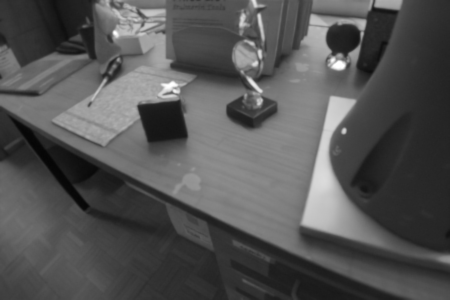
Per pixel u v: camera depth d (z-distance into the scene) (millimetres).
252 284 495
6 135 1511
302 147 342
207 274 884
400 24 189
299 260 231
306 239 239
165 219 1084
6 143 1523
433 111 168
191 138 379
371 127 227
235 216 267
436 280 188
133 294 840
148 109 349
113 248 989
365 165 240
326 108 411
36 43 1520
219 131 387
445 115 161
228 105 409
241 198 284
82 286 866
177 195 296
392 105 201
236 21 492
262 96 422
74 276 898
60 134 422
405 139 196
